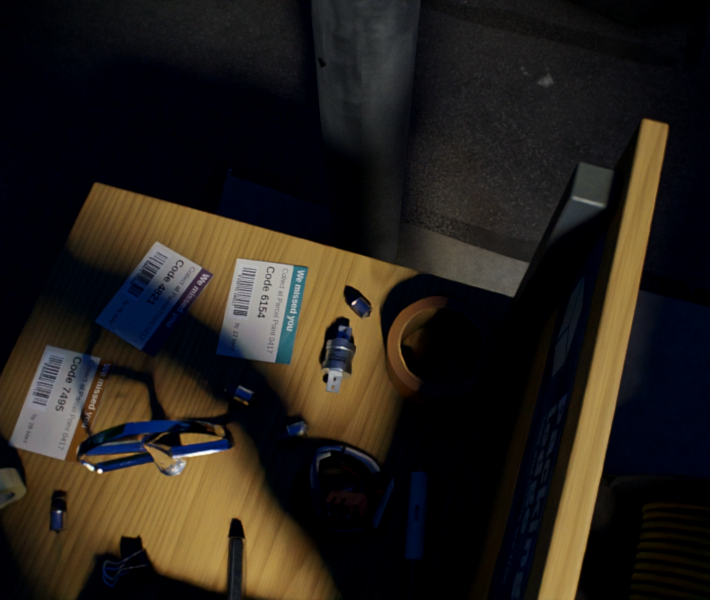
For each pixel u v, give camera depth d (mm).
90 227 814
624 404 1654
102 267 797
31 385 750
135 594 681
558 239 530
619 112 1922
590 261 518
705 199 1830
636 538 1553
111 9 2067
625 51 1990
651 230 1802
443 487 712
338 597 678
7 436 734
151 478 718
